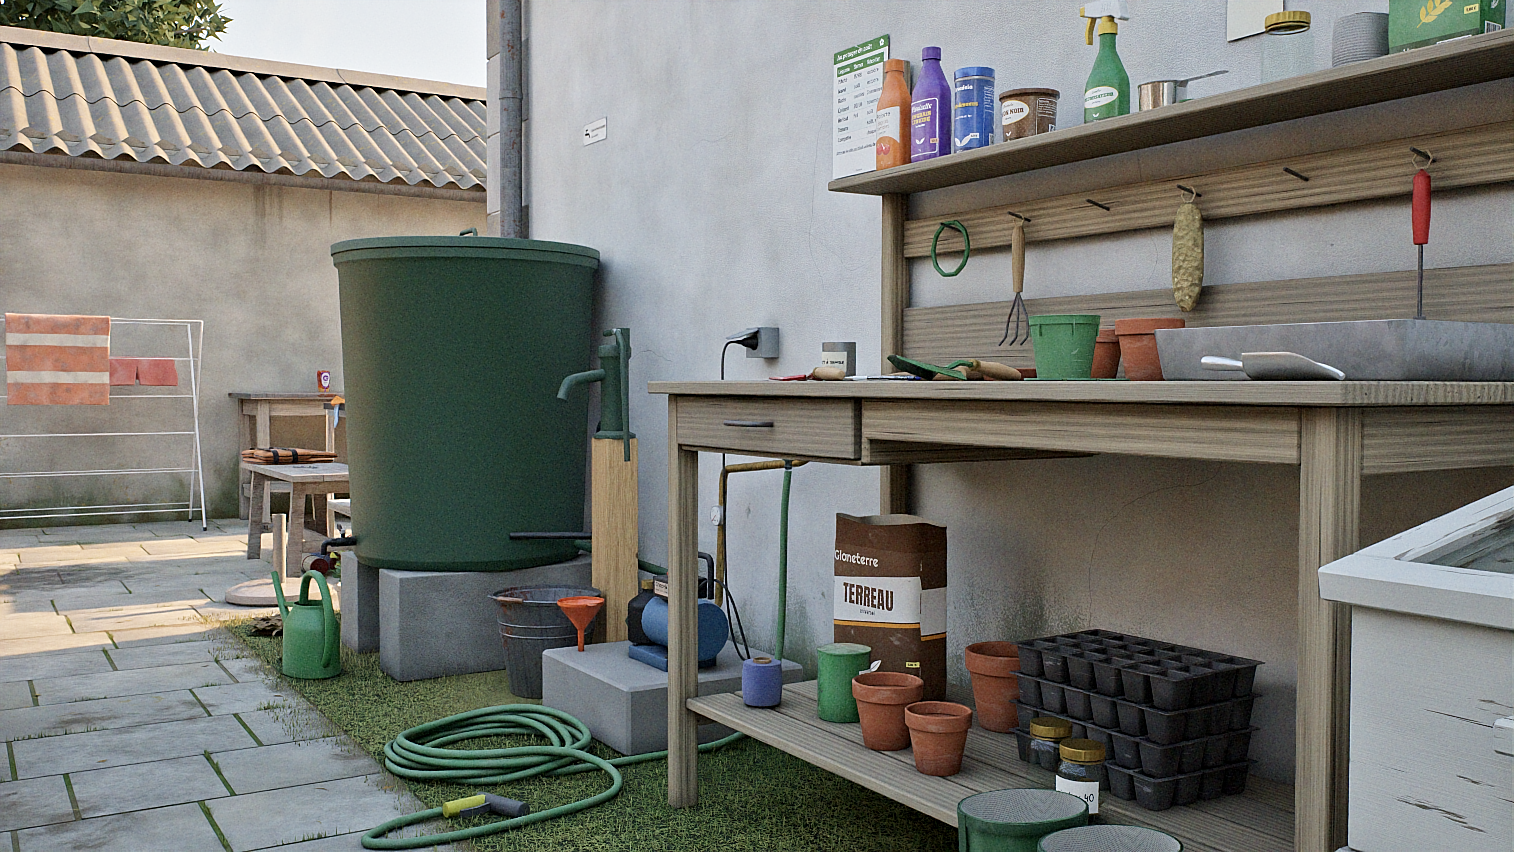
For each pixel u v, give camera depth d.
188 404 7.878
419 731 2.981
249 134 8.506
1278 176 2.026
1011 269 2.580
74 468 7.563
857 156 3.001
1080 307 2.384
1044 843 1.326
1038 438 1.697
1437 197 1.841
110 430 7.657
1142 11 2.289
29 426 7.435
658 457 3.880
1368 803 1.114
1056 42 2.467
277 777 2.770
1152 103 2.077
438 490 3.705
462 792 2.672
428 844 2.357
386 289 3.695
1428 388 1.373
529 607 3.407
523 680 3.458
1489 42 1.588
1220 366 1.520
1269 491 2.083
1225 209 2.111
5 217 7.343
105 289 7.622
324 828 2.454
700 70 3.630
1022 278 2.474
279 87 9.555
